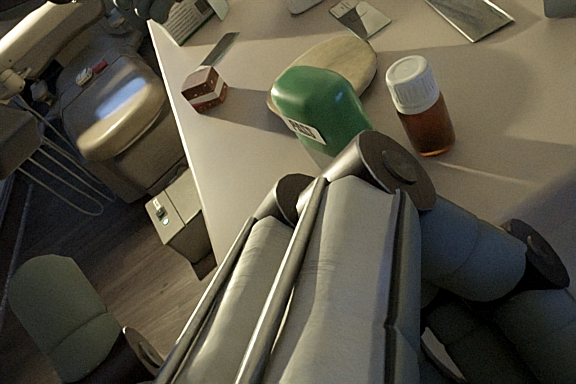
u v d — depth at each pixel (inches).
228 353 1.99
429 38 10.58
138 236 74.46
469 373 3.09
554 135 7.26
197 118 14.79
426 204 2.21
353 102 7.35
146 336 58.56
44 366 66.98
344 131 7.49
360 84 10.10
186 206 59.53
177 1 11.95
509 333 2.76
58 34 87.22
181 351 2.09
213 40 18.29
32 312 3.33
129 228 77.65
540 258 2.68
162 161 71.77
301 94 7.36
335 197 2.08
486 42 9.43
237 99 14.05
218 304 2.33
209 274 59.08
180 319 56.96
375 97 10.36
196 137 14.02
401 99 7.36
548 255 2.75
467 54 9.53
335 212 1.97
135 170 70.32
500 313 2.77
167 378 1.97
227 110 13.97
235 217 10.54
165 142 70.56
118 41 84.51
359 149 2.19
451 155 8.16
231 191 11.25
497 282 2.55
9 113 6.18
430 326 3.33
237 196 10.99
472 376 3.08
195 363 1.98
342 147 7.74
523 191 6.98
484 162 7.68
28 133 6.28
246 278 2.37
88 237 83.95
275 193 2.80
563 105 7.51
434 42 10.38
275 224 2.71
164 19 12.07
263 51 15.10
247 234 2.82
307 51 12.28
